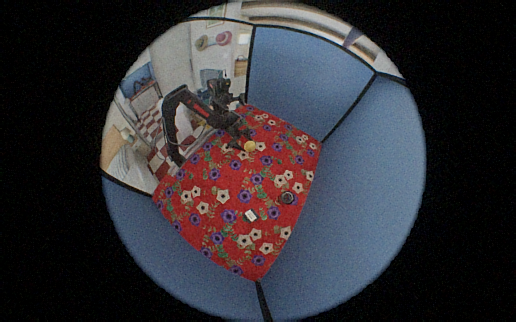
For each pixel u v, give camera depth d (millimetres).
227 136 662
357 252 102
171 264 128
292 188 567
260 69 559
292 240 382
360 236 125
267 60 483
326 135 712
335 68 332
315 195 469
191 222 384
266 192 534
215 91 437
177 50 612
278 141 712
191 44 698
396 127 118
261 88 691
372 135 231
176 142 375
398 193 81
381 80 163
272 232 438
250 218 441
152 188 714
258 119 790
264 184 553
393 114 127
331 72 365
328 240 211
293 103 671
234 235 403
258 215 454
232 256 346
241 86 1527
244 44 1941
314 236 280
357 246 113
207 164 547
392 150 130
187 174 494
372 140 226
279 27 244
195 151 564
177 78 1045
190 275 141
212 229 395
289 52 383
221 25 434
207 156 570
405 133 83
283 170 612
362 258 79
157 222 258
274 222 464
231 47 731
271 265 345
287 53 393
